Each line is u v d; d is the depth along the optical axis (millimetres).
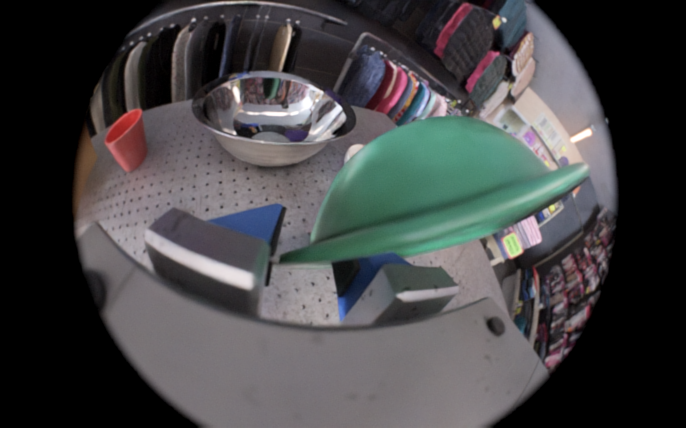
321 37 725
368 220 51
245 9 352
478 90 949
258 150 192
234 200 227
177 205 173
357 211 57
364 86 815
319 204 292
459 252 385
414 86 866
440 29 558
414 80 849
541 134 1370
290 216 256
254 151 193
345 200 66
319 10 539
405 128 72
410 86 840
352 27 711
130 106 164
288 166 312
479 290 334
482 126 52
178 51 199
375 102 879
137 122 102
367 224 50
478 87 929
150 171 162
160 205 154
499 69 752
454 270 337
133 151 116
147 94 201
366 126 565
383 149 69
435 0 492
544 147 1482
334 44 801
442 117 67
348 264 52
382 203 51
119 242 74
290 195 277
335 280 58
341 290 51
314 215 275
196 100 154
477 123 55
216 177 231
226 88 230
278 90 329
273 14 464
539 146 1489
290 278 202
